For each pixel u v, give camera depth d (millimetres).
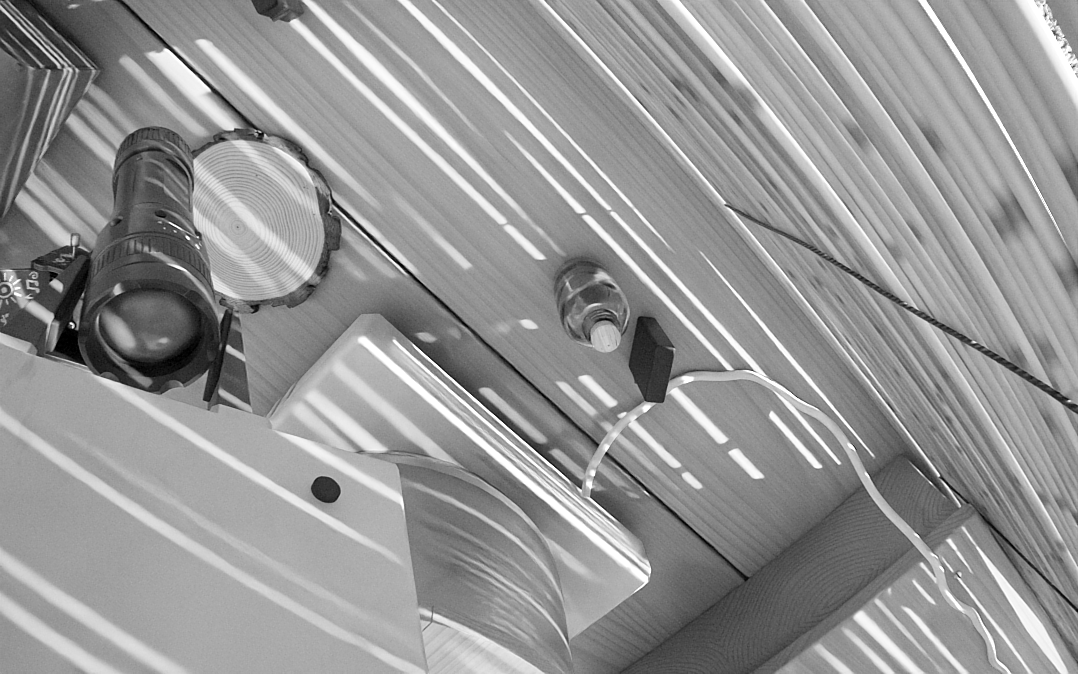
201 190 408
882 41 109
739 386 486
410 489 368
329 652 107
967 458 358
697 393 486
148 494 111
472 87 406
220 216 414
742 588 544
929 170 135
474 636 273
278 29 386
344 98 403
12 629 79
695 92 265
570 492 463
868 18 107
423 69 401
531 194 431
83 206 411
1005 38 81
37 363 117
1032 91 84
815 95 160
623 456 499
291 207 416
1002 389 200
